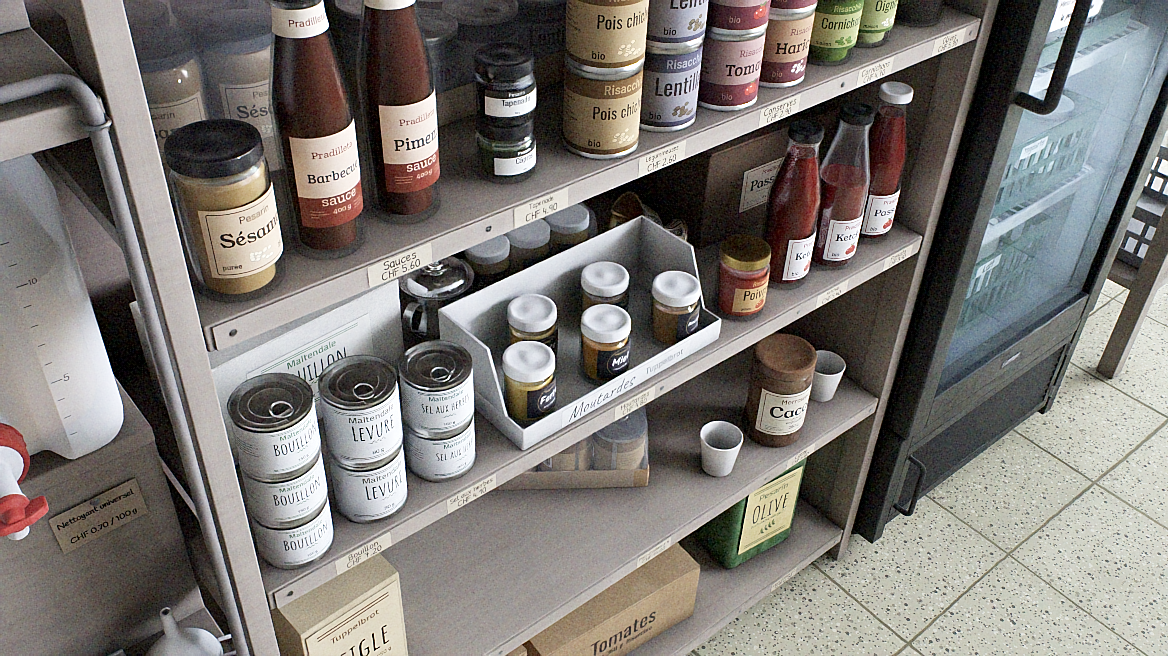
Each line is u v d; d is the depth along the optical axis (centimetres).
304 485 98.9
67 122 67.7
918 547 201.1
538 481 154.3
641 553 147.1
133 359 126.0
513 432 117.7
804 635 185.1
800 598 191.2
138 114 70.2
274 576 103.8
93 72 68.1
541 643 157.7
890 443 181.0
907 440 179.8
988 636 186.1
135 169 72.0
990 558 199.6
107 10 65.6
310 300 87.2
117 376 125.3
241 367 109.0
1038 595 193.3
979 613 189.8
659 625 172.2
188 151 78.2
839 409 170.7
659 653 171.5
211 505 92.5
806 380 156.4
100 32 66.0
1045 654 183.6
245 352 108.6
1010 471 217.2
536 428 117.4
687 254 132.0
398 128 87.9
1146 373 242.3
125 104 69.3
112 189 70.4
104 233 115.7
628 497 154.8
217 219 79.6
